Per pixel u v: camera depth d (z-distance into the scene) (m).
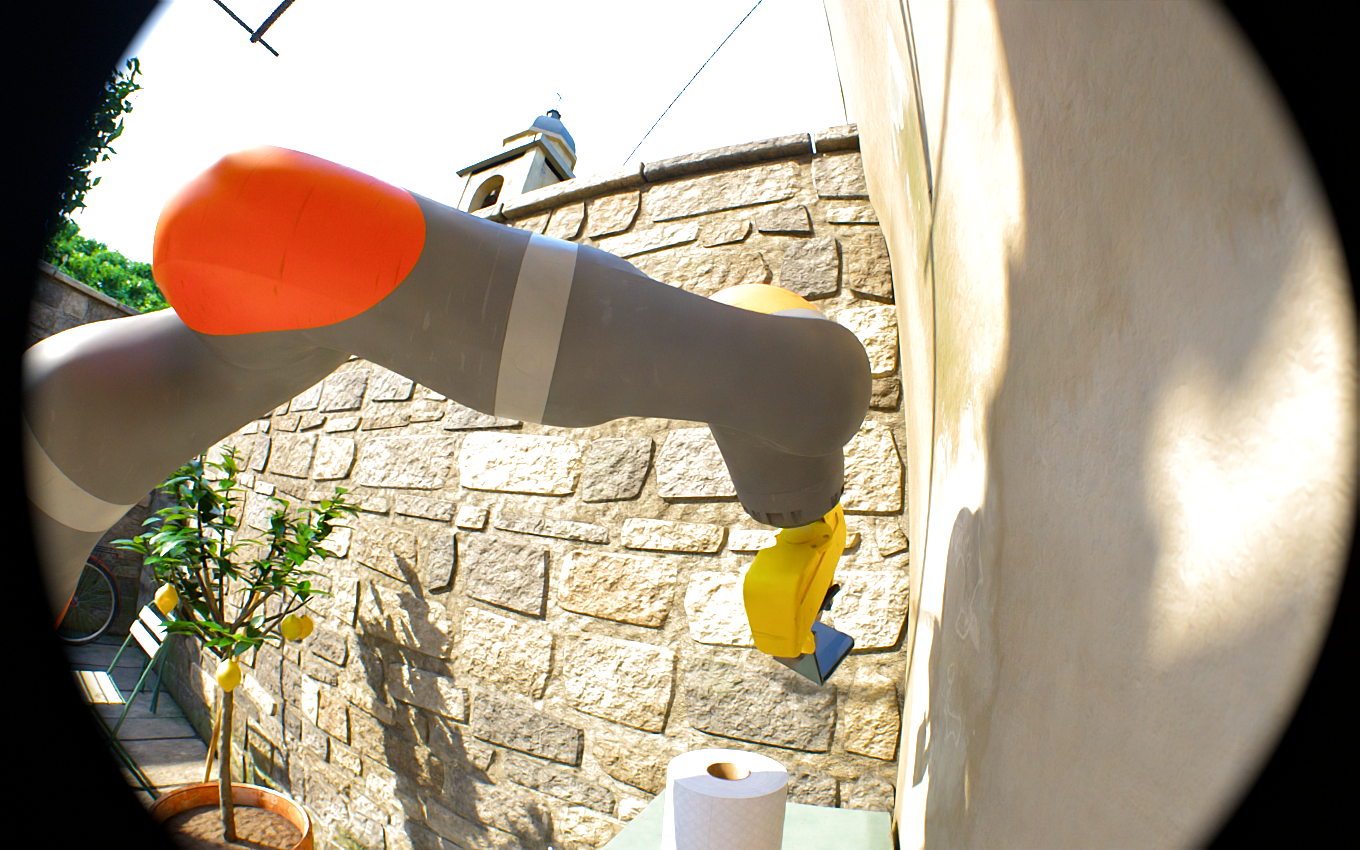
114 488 0.182
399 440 1.447
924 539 0.671
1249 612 0.067
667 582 1.009
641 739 0.916
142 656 1.957
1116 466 0.143
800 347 0.305
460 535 1.246
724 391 0.297
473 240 0.262
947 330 0.468
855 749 0.772
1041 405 0.221
